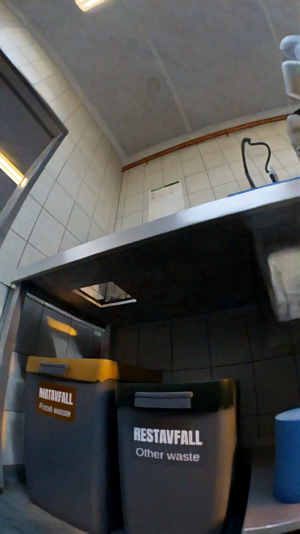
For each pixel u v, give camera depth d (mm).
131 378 578
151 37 1226
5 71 897
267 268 470
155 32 1181
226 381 360
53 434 446
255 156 1516
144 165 2165
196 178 1676
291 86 582
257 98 1640
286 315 396
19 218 907
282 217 480
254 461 450
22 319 810
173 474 292
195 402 355
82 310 1039
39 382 552
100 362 505
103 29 1134
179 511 234
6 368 576
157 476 300
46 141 2101
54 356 912
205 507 224
